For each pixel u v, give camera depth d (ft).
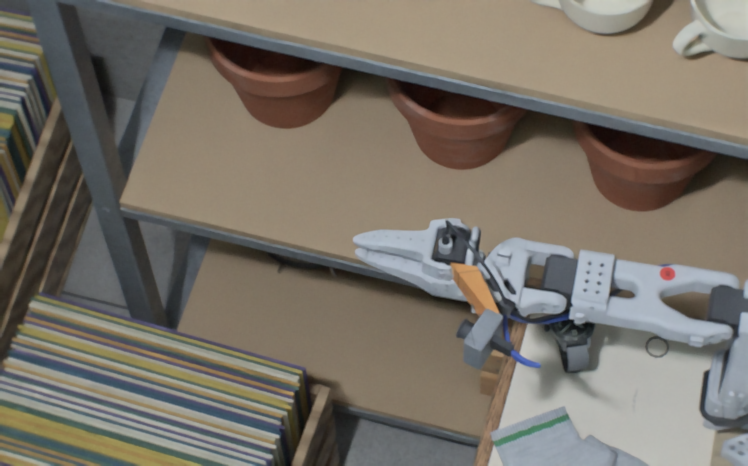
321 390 7.364
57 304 7.265
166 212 6.709
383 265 5.358
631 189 6.475
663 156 6.759
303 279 8.050
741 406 5.539
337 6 5.512
